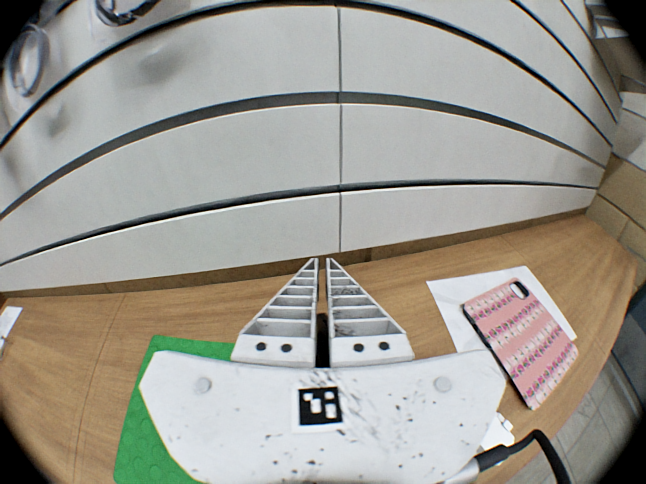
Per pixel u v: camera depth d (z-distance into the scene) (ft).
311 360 0.234
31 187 0.354
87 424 0.297
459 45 0.468
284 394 0.170
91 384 0.446
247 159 0.633
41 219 0.453
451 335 0.726
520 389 0.440
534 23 0.333
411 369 0.191
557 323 0.594
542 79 0.556
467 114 0.685
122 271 0.765
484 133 0.705
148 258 0.762
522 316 0.682
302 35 0.429
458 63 0.514
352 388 0.177
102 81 0.319
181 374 0.172
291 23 0.399
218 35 0.376
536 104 0.617
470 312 0.757
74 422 0.267
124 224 0.679
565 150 0.826
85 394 0.396
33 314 0.584
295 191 0.783
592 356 0.402
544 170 0.901
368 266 1.087
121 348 0.638
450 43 0.465
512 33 0.399
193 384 0.165
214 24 0.350
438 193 0.860
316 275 0.431
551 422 0.301
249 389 0.171
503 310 0.732
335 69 0.510
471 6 0.354
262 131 0.589
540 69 0.491
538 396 0.388
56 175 0.429
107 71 0.308
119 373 0.540
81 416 0.308
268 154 0.638
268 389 0.174
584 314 0.597
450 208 0.929
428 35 0.450
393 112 0.619
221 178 0.649
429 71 0.535
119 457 0.258
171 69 0.396
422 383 0.173
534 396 0.395
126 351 0.633
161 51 0.349
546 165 0.878
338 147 0.669
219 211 0.720
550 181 0.977
